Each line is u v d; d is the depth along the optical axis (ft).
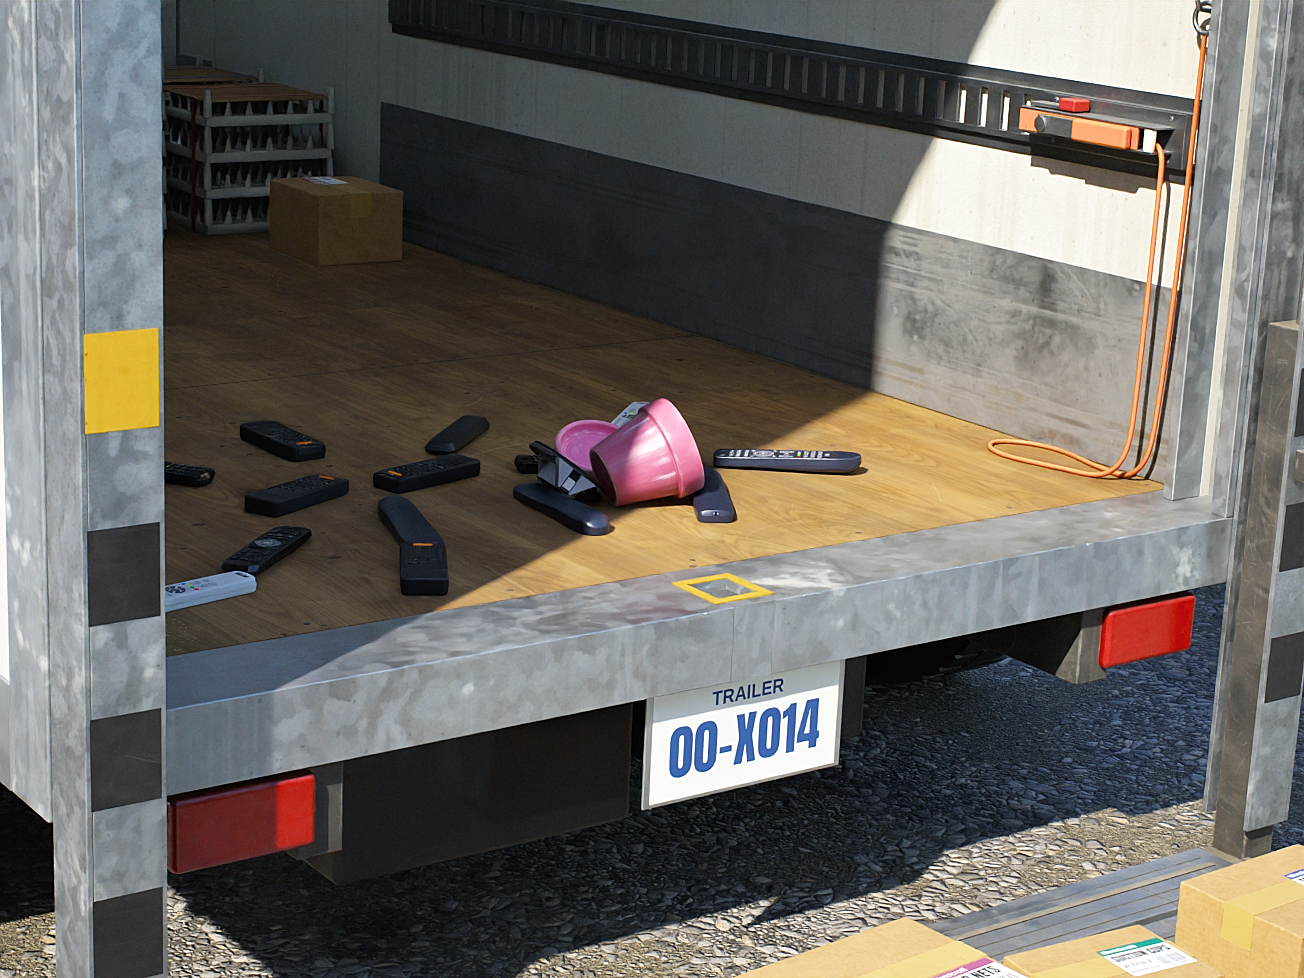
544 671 9.827
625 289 16.197
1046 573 11.359
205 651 9.506
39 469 8.407
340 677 9.291
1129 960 10.203
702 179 15.386
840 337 14.481
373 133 18.681
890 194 13.996
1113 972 10.092
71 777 8.530
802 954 9.680
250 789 9.194
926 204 13.762
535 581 10.543
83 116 7.876
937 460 12.838
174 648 9.524
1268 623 11.915
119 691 8.427
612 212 16.216
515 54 16.936
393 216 17.581
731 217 15.192
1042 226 13.050
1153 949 10.313
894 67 13.782
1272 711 12.074
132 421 8.219
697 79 15.255
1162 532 11.753
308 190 17.423
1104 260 12.717
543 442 12.844
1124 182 12.543
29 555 8.573
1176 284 12.205
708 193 15.353
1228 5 11.674
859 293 14.297
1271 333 11.755
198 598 10.024
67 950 8.750
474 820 10.629
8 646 8.878
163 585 8.429
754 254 15.049
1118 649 11.792
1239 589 12.132
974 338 13.557
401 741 9.509
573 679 9.920
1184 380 12.110
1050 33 12.842
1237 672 12.172
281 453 12.307
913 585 10.888
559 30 16.412
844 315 14.429
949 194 13.602
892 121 13.896
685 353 15.100
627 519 11.522
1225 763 12.304
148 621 8.428
